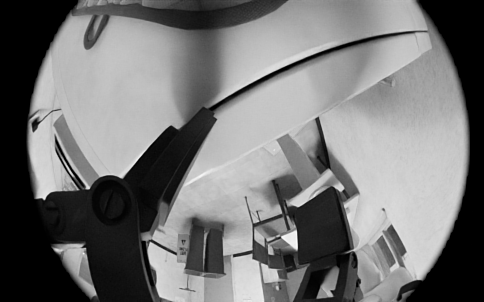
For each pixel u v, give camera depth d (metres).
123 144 0.064
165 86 0.054
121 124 0.058
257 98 0.063
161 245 2.580
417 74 0.146
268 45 0.050
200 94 0.058
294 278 2.826
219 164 0.078
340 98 0.066
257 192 1.766
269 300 1.693
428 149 0.182
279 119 0.069
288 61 0.055
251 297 1.729
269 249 2.718
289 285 2.681
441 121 0.099
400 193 0.386
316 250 0.053
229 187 1.680
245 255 2.731
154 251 2.270
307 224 0.069
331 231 0.053
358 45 0.051
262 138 0.073
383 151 0.491
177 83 0.054
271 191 1.783
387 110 0.372
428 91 0.126
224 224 2.088
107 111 0.053
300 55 0.053
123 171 0.073
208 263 1.406
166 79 0.052
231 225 2.116
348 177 1.102
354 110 0.633
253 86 0.064
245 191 1.736
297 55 0.053
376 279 0.123
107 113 0.053
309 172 0.657
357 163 0.838
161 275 1.907
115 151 0.065
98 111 0.051
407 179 0.327
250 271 2.320
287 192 1.831
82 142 0.057
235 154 0.076
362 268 0.191
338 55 0.054
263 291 1.814
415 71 0.149
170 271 2.216
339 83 0.062
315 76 0.060
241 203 1.845
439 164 0.123
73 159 0.147
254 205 1.892
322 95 0.064
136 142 0.064
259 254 1.159
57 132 0.099
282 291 2.332
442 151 0.107
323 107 0.068
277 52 0.052
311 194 0.563
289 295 2.368
